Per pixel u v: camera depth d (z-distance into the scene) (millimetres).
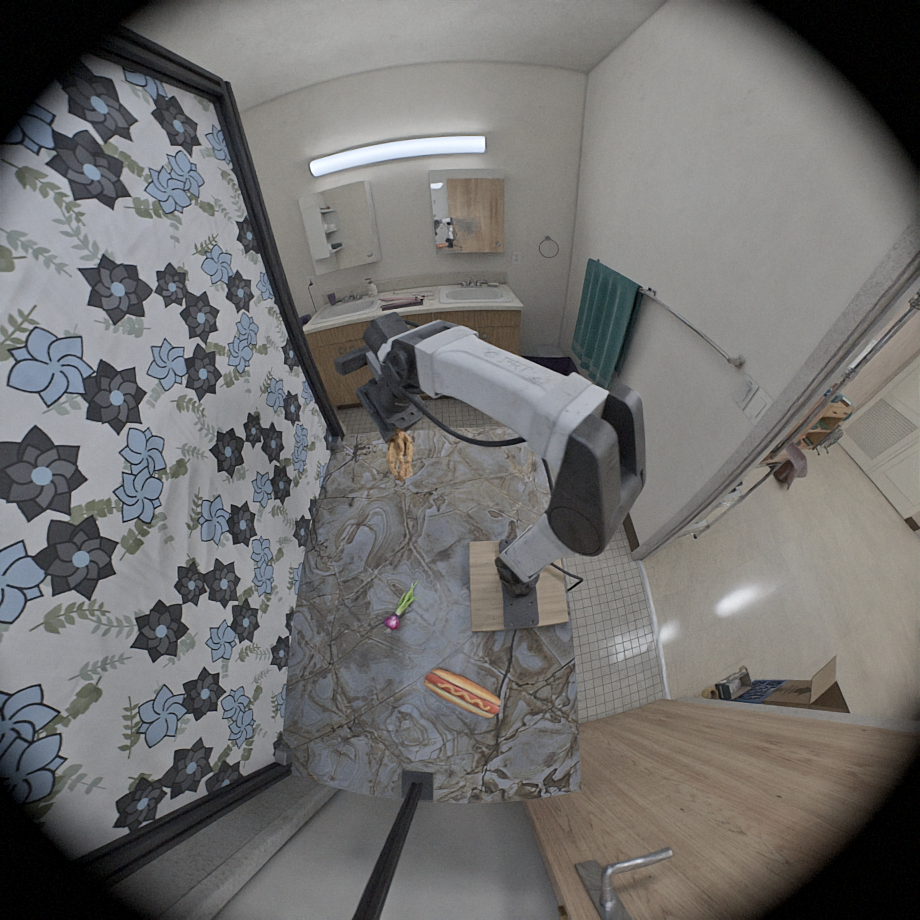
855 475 1367
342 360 410
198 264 237
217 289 292
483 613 505
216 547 326
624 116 563
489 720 372
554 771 284
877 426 1160
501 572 454
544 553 327
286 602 495
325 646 471
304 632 488
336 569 588
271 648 400
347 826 343
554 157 1063
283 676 405
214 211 226
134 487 188
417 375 305
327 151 974
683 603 1148
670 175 543
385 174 1182
